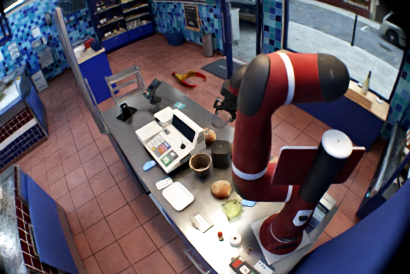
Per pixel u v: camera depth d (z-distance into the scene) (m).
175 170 1.170
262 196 0.619
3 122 2.218
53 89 4.342
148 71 3.995
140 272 1.502
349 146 0.369
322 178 0.429
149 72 3.956
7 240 0.862
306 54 0.344
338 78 0.316
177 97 1.663
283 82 0.334
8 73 3.742
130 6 5.063
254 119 0.398
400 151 1.373
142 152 1.295
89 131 2.924
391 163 1.331
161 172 1.171
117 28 5.241
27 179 1.411
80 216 1.935
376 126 1.734
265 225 0.849
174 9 4.430
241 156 0.506
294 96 0.348
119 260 1.587
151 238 1.736
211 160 1.065
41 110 3.090
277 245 0.720
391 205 0.241
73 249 1.491
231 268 0.751
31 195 1.331
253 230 0.860
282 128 2.490
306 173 0.502
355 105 1.901
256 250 0.799
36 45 3.893
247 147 0.467
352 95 1.874
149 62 4.308
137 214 1.925
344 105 2.045
